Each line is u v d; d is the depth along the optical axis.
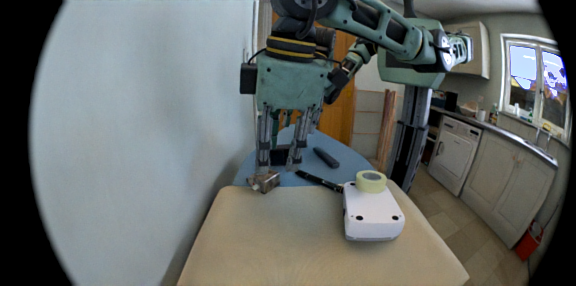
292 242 0.205
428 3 1.266
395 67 0.543
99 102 0.070
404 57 0.218
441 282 0.098
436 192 1.421
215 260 0.159
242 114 0.627
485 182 0.871
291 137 0.627
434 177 1.667
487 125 0.912
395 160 0.810
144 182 0.137
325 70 0.178
